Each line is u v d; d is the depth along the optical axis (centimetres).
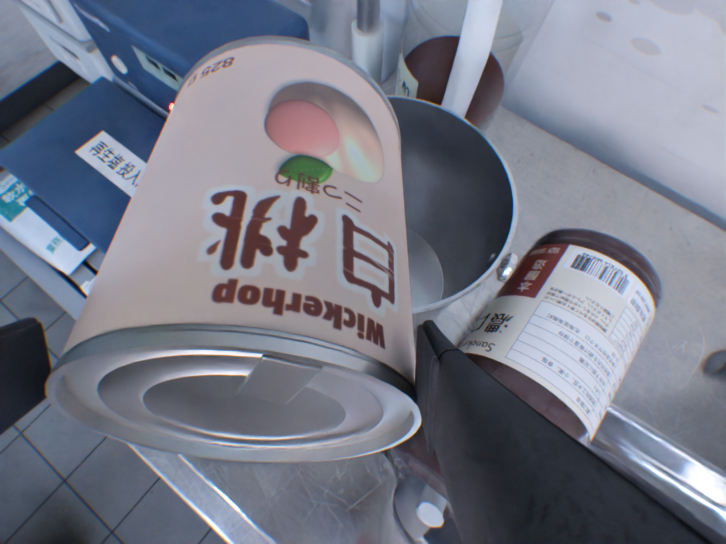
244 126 12.1
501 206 30.8
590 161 49.7
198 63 15.6
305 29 52.1
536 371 26.6
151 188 11.6
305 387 10.9
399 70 38.6
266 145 11.7
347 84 14.8
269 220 10.2
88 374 10.3
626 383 39.7
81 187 58.4
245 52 14.6
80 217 56.5
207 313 8.5
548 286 30.0
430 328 10.2
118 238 11.2
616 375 28.3
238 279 9.1
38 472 117.1
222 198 10.4
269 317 8.7
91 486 115.9
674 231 46.2
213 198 10.4
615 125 49.3
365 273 10.8
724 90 40.0
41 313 135.0
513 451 5.4
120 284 9.5
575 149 50.4
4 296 137.0
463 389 7.2
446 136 33.8
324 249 10.3
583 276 29.6
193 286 8.9
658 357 40.7
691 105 42.7
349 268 10.4
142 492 115.6
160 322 8.5
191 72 15.8
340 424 13.1
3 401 9.5
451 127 32.9
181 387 10.9
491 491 5.3
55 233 130.3
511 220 28.6
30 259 135.8
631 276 29.7
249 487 35.8
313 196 11.1
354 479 36.2
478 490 5.7
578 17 43.3
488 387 7.1
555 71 49.1
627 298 29.1
